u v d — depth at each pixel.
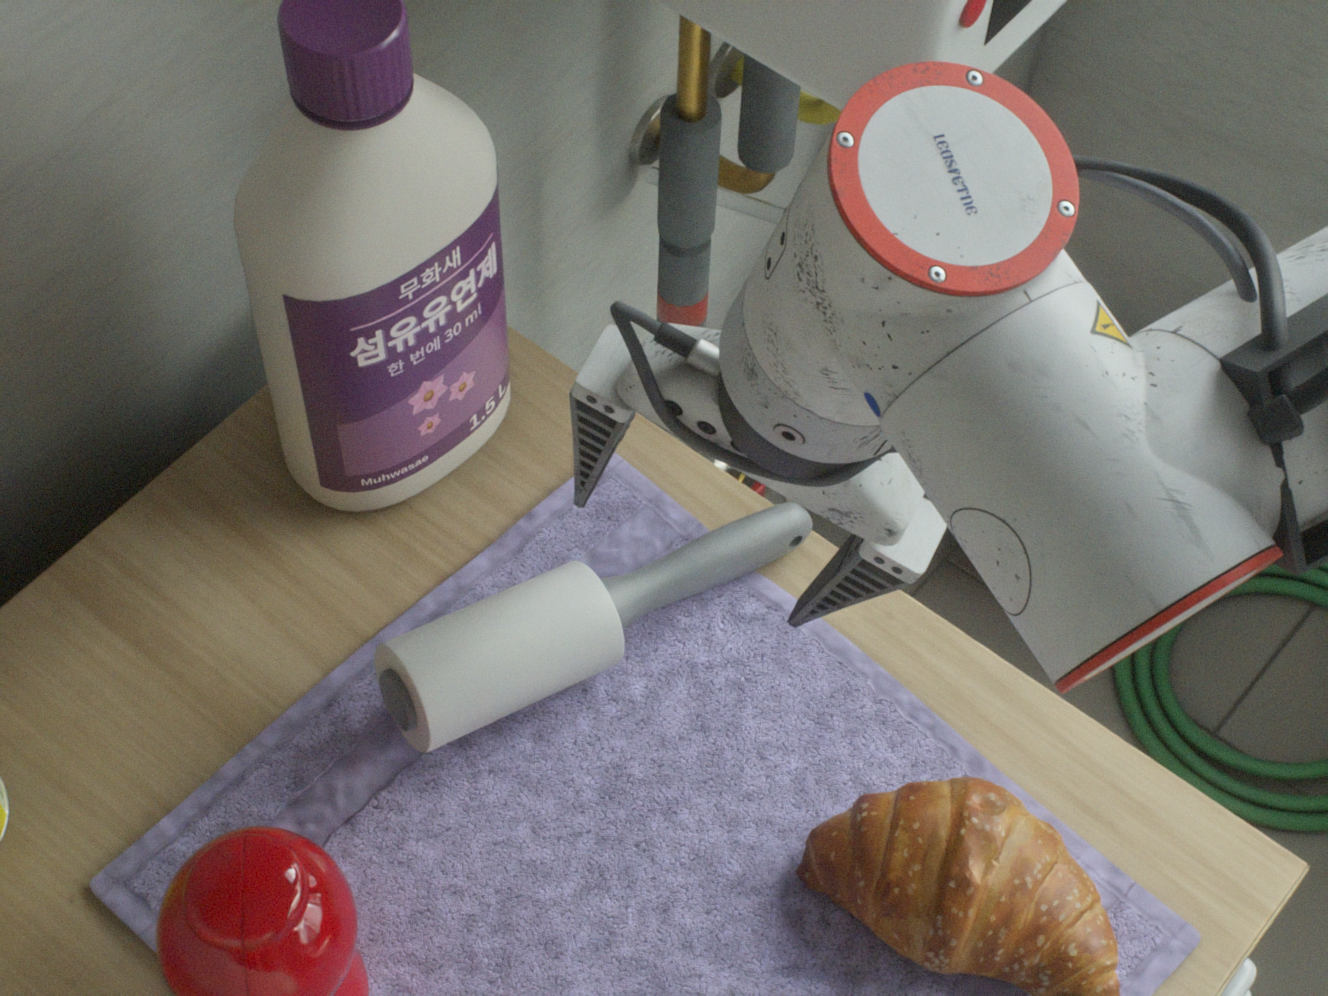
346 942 0.836
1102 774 0.981
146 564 1.033
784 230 0.695
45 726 0.984
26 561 1.129
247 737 0.983
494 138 1.270
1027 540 0.646
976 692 1.003
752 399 0.751
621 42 1.329
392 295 0.923
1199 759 1.979
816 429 0.741
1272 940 1.900
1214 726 2.016
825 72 1.049
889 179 0.650
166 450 1.174
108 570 1.031
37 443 1.079
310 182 0.879
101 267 1.042
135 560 1.034
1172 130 1.925
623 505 1.053
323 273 0.895
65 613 1.017
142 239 1.055
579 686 0.996
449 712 0.930
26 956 0.924
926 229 0.647
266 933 0.805
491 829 0.955
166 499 1.054
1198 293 2.040
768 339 0.721
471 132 0.920
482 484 1.063
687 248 1.334
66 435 1.095
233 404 1.202
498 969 0.919
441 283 0.942
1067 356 0.648
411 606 1.023
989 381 0.647
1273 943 1.898
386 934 0.927
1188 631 2.072
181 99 1.020
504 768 0.972
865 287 0.657
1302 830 1.953
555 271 1.429
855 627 1.022
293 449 1.021
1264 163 1.881
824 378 0.710
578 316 1.496
